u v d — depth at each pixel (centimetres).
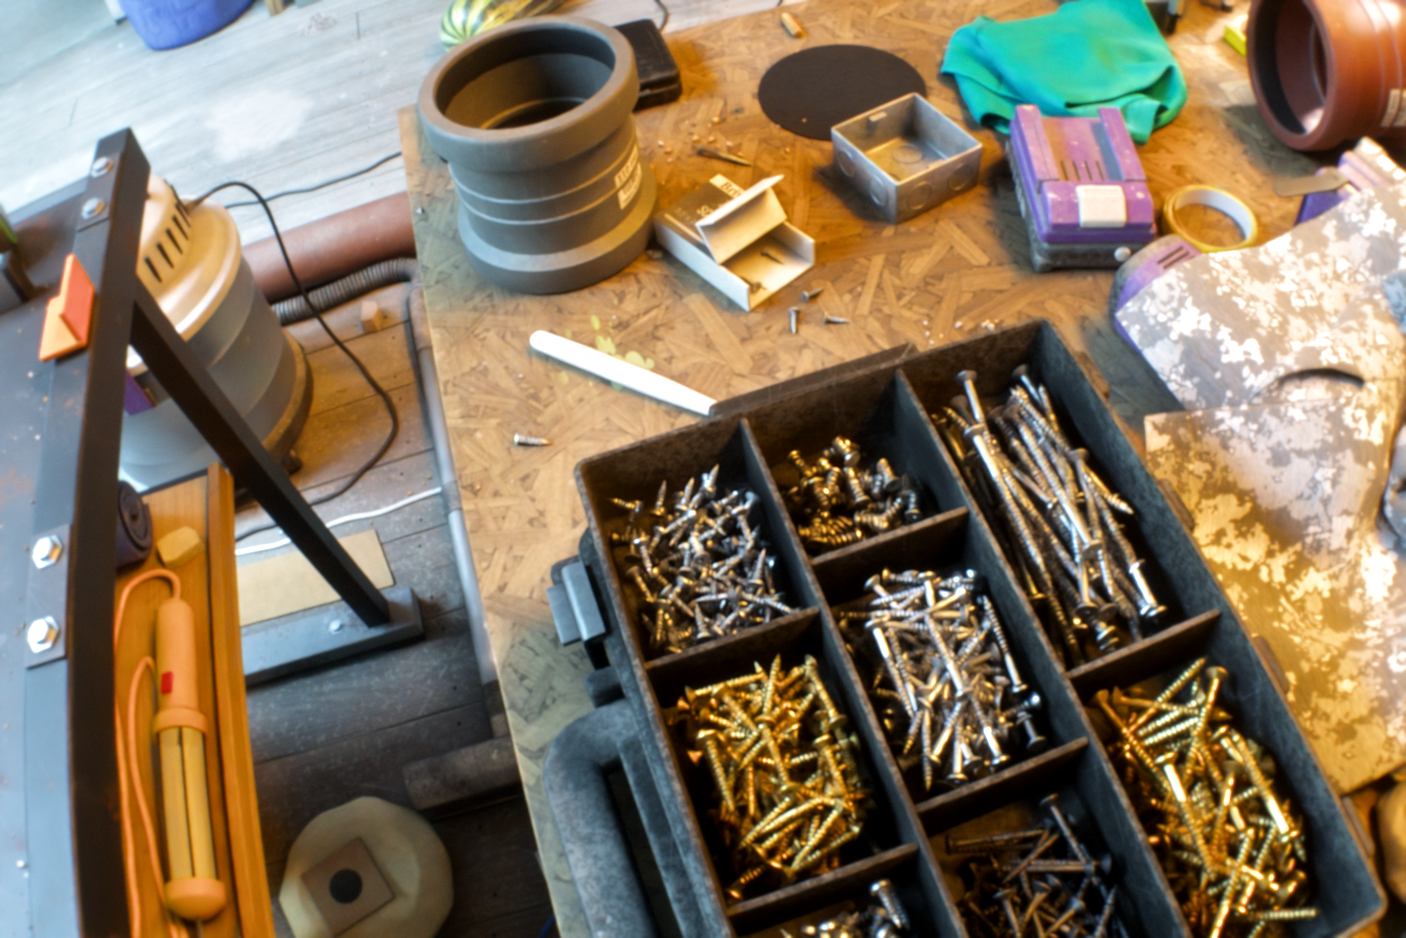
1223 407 52.5
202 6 237.3
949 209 69.8
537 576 57.0
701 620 43.9
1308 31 71.5
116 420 67.3
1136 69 74.1
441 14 234.2
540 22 65.5
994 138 73.7
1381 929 41.1
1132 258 58.5
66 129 232.7
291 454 158.0
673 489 50.1
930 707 40.3
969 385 48.8
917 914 39.0
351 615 140.8
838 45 81.5
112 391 67.7
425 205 75.2
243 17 249.5
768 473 46.0
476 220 66.6
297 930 116.5
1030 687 43.1
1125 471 45.6
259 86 227.1
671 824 42.6
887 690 41.9
